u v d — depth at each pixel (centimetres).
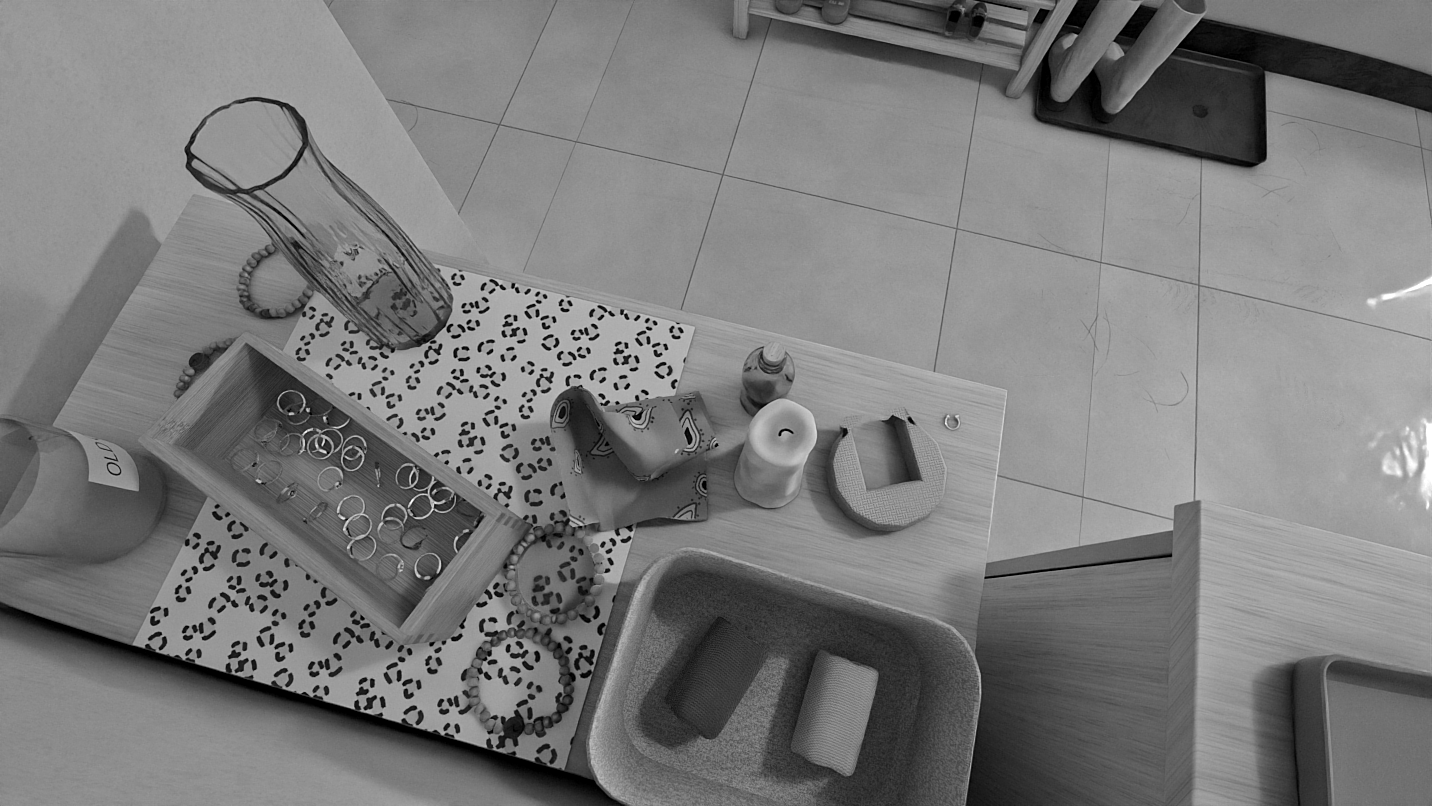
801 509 50.2
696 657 43.3
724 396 52.9
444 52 167.9
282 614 46.6
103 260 57.4
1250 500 135.2
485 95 163.8
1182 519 36.8
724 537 49.4
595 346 53.8
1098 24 142.7
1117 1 136.5
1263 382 143.8
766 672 45.9
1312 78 170.8
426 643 46.3
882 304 147.6
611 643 46.8
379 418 49.7
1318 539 35.3
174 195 62.4
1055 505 133.9
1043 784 44.8
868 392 53.3
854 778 43.9
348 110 82.1
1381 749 31.6
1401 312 150.3
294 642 46.1
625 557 48.5
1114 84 157.4
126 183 57.7
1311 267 153.5
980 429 52.6
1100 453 137.7
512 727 44.1
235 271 55.5
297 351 53.1
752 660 42.2
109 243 57.5
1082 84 169.0
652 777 39.9
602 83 165.8
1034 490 134.8
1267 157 163.4
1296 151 164.3
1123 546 42.9
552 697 45.3
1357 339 147.8
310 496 48.2
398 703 45.0
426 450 50.7
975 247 153.0
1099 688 41.3
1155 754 35.1
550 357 53.4
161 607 46.6
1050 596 50.2
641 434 46.8
